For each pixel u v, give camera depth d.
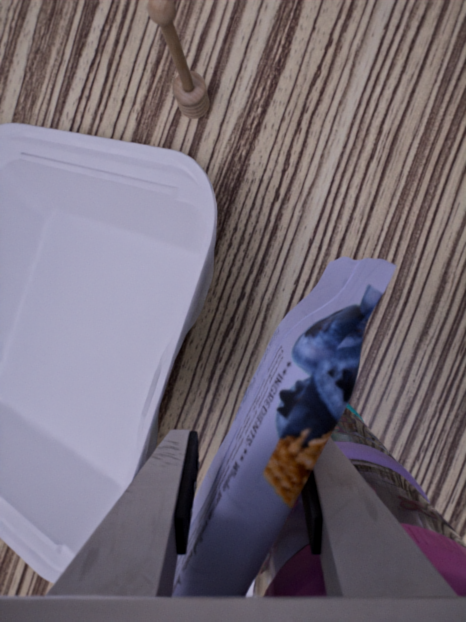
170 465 0.112
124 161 0.232
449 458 0.313
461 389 0.311
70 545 0.222
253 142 0.309
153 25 0.308
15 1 0.311
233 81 0.308
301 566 0.116
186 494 0.104
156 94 0.310
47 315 0.303
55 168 0.255
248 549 0.100
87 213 0.287
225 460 0.115
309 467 0.097
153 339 0.259
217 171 0.311
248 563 0.101
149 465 0.112
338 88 0.305
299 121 0.307
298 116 0.307
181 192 0.212
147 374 0.258
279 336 0.118
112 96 0.311
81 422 0.278
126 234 0.277
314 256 0.311
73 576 0.082
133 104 0.311
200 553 0.102
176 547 0.100
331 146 0.307
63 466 0.267
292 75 0.306
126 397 0.264
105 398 0.271
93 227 0.292
